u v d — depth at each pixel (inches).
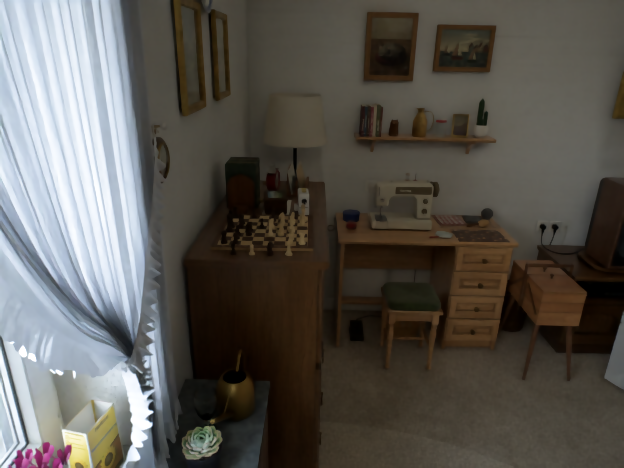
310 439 69.03
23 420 40.37
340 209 125.75
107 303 33.05
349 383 105.91
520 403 100.82
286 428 68.34
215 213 74.57
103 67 32.13
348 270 132.19
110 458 43.10
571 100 114.98
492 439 91.20
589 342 116.24
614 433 93.24
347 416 96.26
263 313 61.49
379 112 111.20
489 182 122.60
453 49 110.01
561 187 122.85
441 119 114.07
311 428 68.29
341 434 91.69
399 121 117.28
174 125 54.95
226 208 77.05
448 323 115.22
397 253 128.22
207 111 71.46
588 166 120.78
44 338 28.29
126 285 36.30
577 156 119.89
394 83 114.05
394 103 115.74
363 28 109.75
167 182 52.80
